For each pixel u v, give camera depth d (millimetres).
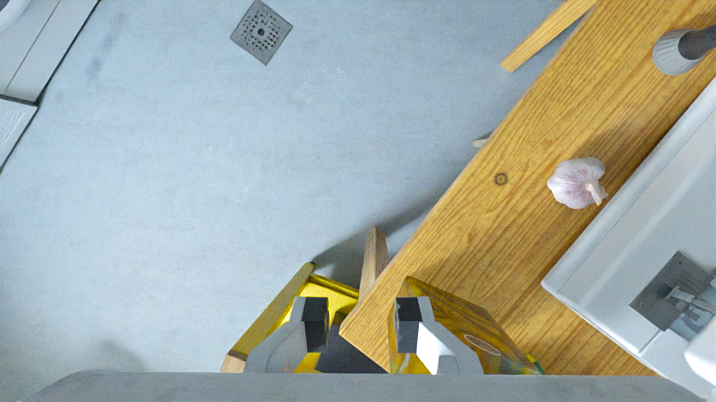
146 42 1179
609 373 416
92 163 1223
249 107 1169
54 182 1238
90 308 1263
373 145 1148
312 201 1176
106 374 108
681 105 389
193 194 1204
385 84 1131
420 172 1143
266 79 1158
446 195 420
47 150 1232
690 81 387
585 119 398
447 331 132
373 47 1126
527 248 413
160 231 1223
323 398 99
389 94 1133
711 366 222
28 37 1056
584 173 365
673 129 374
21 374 1302
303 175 1172
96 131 1214
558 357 419
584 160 371
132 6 1173
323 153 1162
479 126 1120
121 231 1233
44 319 1279
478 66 1107
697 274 327
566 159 402
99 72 1198
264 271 1206
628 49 389
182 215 1213
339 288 1048
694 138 353
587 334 415
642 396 97
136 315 1252
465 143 1126
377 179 1155
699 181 322
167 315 1243
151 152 1205
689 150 348
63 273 1261
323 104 1150
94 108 1208
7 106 1117
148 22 1173
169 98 1187
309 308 145
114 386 103
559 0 1076
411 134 1137
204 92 1176
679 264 327
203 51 1167
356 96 1141
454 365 117
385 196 1157
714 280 327
